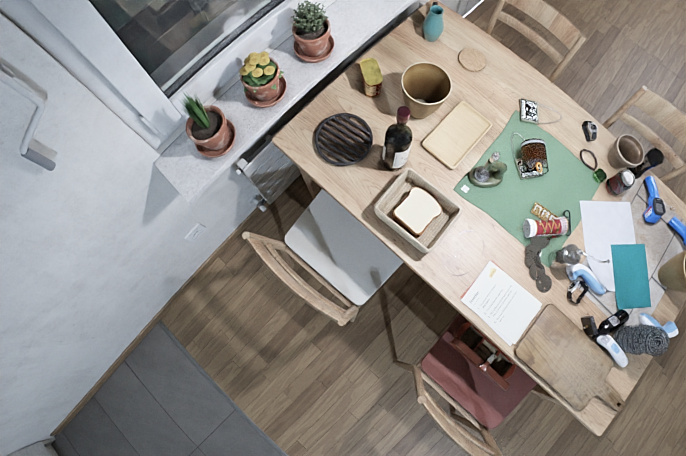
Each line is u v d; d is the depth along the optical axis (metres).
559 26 1.313
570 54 1.341
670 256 1.082
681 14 2.228
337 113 1.241
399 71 1.275
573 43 1.305
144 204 1.145
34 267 0.882
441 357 1.310
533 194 1.152
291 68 1.107
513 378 1.278
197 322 1.808
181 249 1.550
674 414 1.592
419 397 0.972
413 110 1.142
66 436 1.658
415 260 1.115
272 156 1.470
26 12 0.515
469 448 0.939
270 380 1.732
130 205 1.088
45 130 0.672
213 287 1.850
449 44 1.301
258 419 1.685
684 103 2.042
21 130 0.624
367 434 1.655
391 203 1.154
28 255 0.838
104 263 1.157
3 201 0.684
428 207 1.093
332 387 1.717
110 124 0.819
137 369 1.751
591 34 2.183
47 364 1.213
